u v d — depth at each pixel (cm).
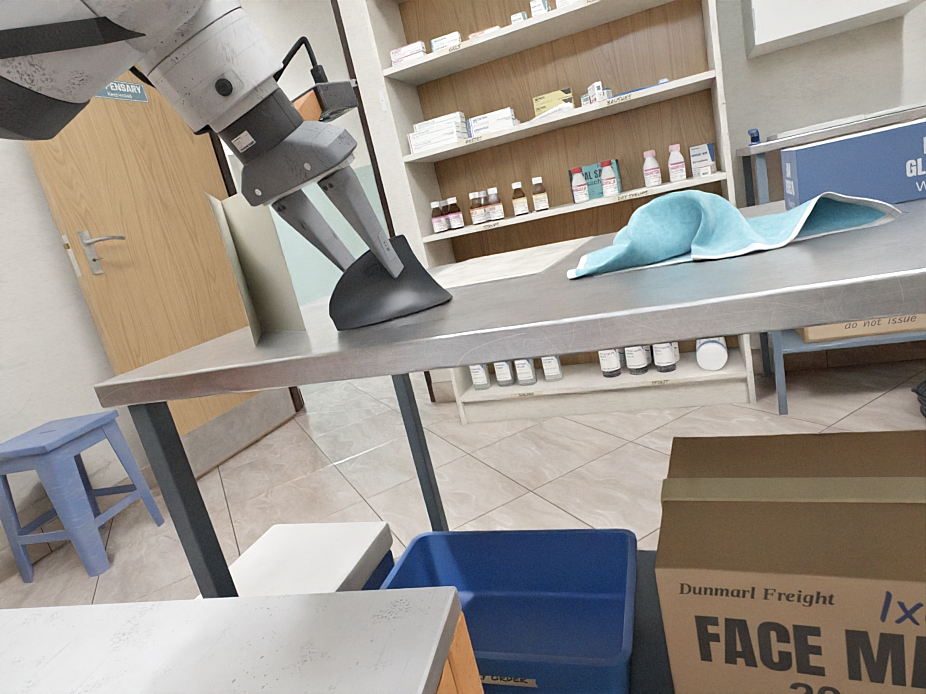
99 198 213.9
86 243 206.3
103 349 230.5
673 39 193.5
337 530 111.1
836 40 181.2
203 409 246.6
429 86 225.2
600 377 217.5
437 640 27.8
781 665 54.1
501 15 208.9
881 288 30.6
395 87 209.1
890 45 177.2
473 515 163.5
